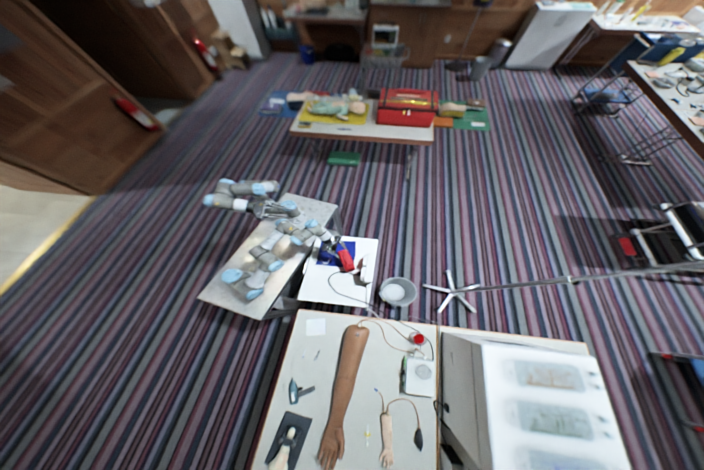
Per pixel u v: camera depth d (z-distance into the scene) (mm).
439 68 3848
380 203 2357
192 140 2892
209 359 1630
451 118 3051
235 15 3380
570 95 3403
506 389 664
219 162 2682
